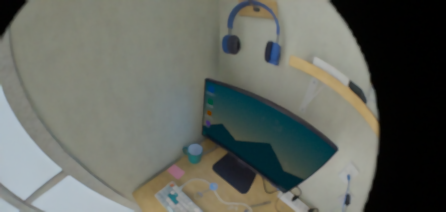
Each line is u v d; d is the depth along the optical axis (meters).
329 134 0.165
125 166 0.396
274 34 0.192
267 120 0.267
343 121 0.100
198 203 0.424
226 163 0.537
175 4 0.188
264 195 0.391
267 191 0.400
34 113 0.115
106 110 0.255
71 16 0.079
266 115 0.263
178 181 0.509
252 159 0.378
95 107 0.231
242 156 0.417
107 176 0.358
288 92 0.264
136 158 0.414
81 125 0.224
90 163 0.287
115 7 0.124
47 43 0.078
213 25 0.299
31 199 0.183
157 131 0.416
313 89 0.176
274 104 0.231
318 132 0.143
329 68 0.061
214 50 0.376
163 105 0.372
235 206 0.388
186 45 0.295
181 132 0.518
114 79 0.229
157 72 0.293
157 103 0.352
